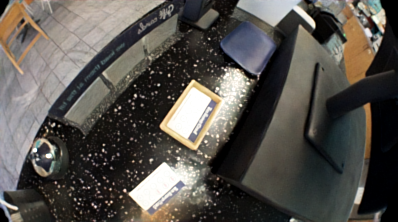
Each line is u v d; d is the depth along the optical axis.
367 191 0.100
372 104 0.165
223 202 0.248
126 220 0.207
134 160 0.241
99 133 0.240
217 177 0.260
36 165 0.151
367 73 0.198
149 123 0.263
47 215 0.153
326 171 0.192
